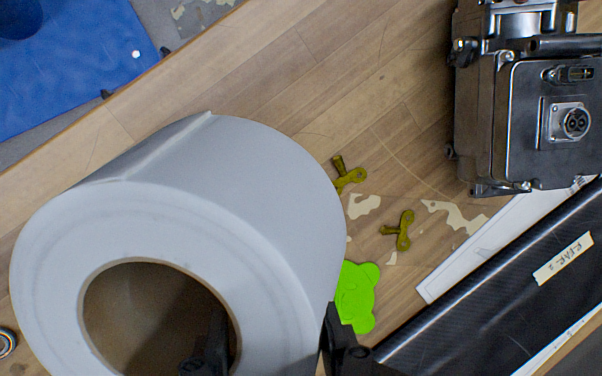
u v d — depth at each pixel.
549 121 0.446
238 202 0.216
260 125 0.295
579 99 0.453
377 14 0.529
